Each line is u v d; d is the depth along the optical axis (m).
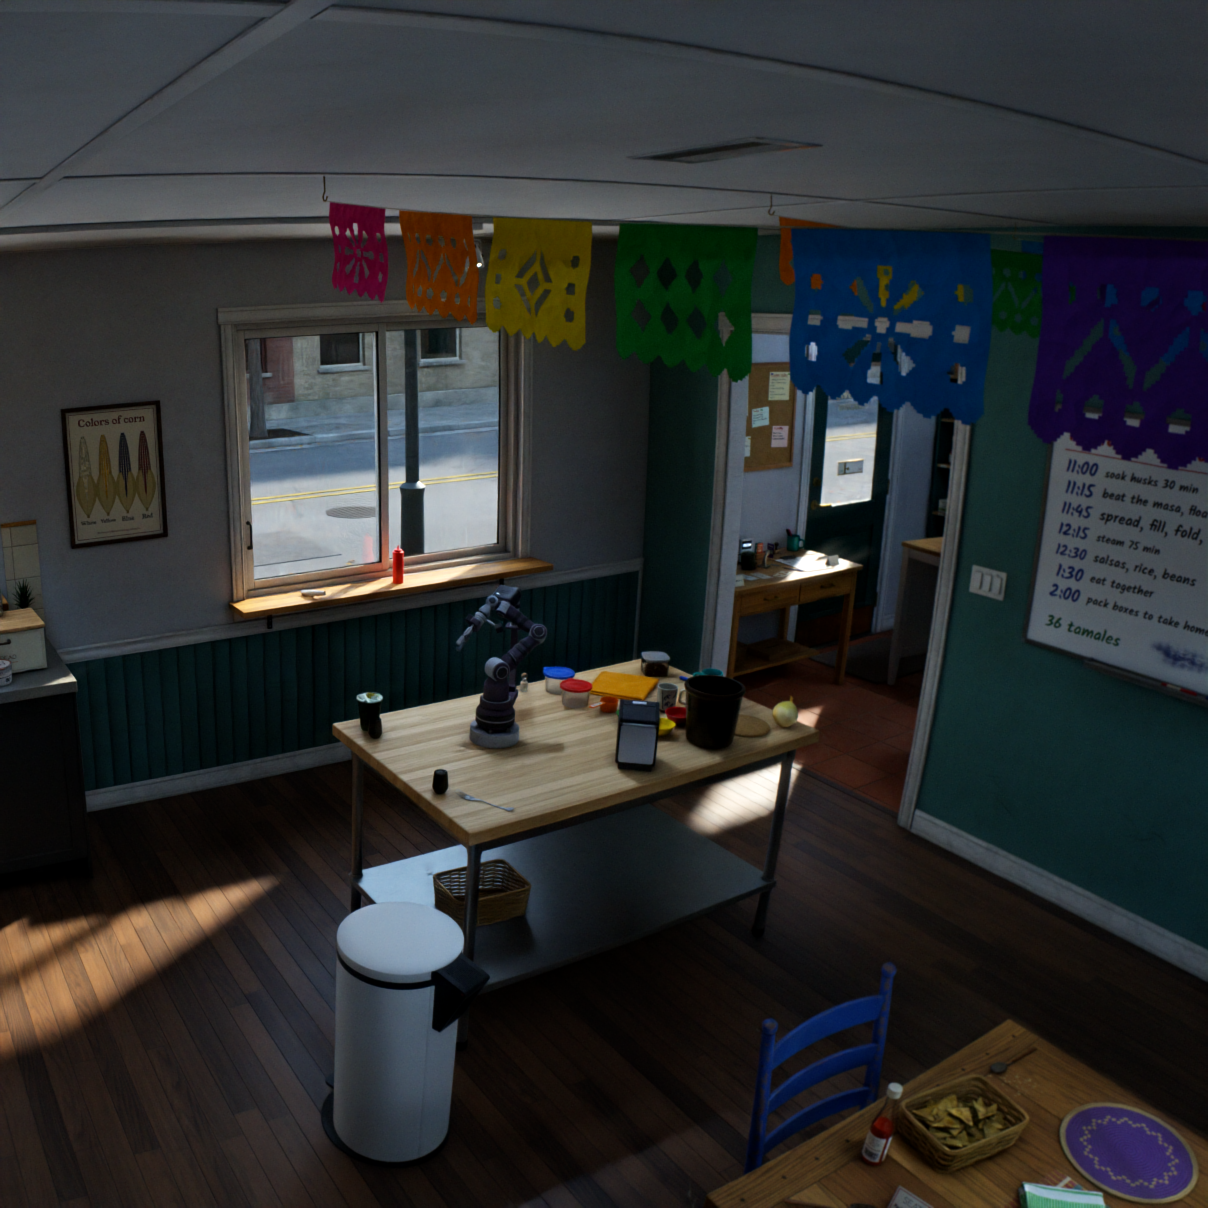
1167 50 0.803
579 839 3.887
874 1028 1.984
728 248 1.164
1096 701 3.166
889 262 0.944
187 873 4.362
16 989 3.630
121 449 4.612
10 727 4.102
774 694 5.670
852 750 4.864
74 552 4.661
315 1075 3.097
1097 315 0.733
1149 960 2.901
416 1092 2.621
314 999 3.472
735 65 1.093
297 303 4.697
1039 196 2.251
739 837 4.204
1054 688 3.339
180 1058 3.223
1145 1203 1.351
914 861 3.812
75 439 4.540
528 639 3.379
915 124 1.410
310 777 5.179
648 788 3.033
